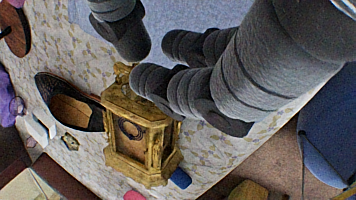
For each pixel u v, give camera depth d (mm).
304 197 1248
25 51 485
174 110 119
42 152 1060
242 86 64
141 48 149
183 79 109
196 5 209
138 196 674
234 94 71
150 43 155
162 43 152
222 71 72
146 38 150
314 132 744
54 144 847
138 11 135
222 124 94
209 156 428
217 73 76
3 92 731
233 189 1489
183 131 416
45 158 981
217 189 1596
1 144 1091
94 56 402
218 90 78
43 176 932
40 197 1371
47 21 407
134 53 149
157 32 244
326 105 677
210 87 85
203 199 1781
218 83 76
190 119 389
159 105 132
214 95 82
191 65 143
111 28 126
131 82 141
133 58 152
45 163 968
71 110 543
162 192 629
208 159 435
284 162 1154
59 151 868
